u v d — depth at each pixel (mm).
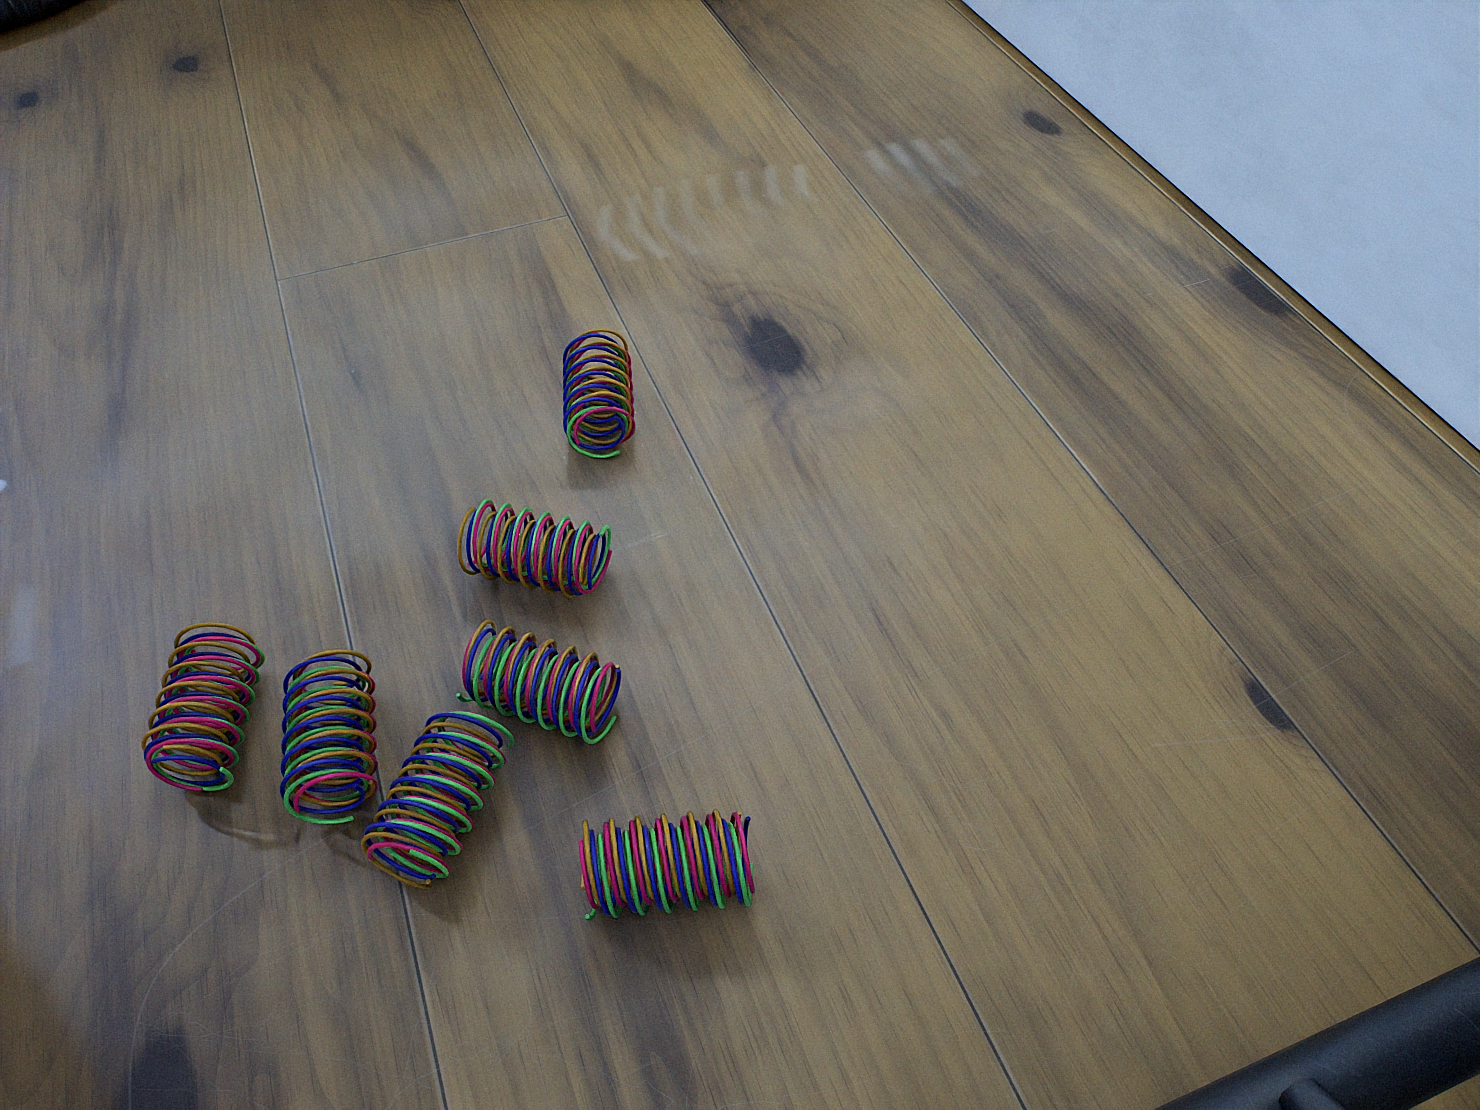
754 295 677
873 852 448
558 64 862
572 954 423
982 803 461
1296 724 484
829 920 430
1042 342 647
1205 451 589
